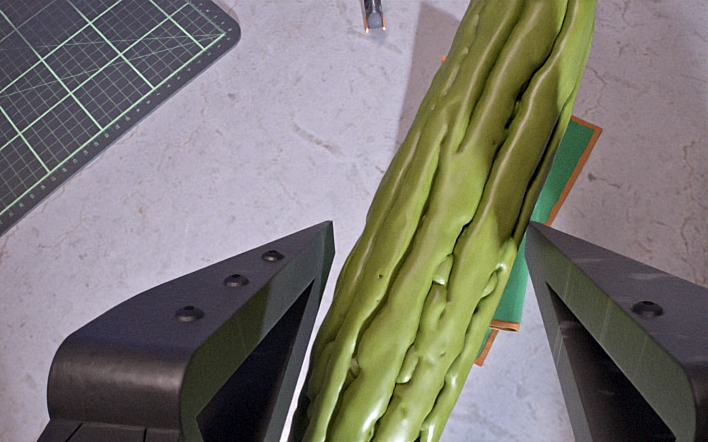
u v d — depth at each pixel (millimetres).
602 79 410
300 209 399
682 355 70
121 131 438
